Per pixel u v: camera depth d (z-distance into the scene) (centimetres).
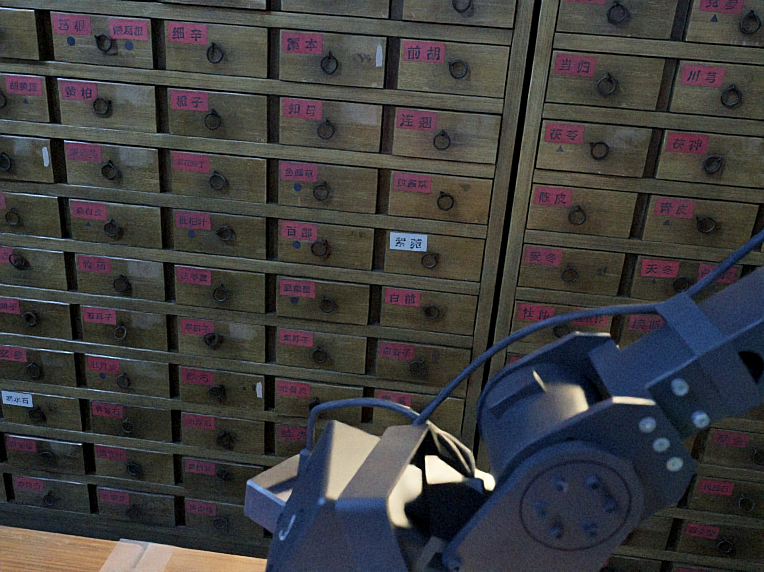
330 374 138.5
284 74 117.9
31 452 153.3
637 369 29.1
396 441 32.6
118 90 122.8
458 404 137.3
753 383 27.6
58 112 126.9
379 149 121.4
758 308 27.4
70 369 144.9
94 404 147.6
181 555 57.9
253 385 141.1
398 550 28.1
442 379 135.4
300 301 132.8
